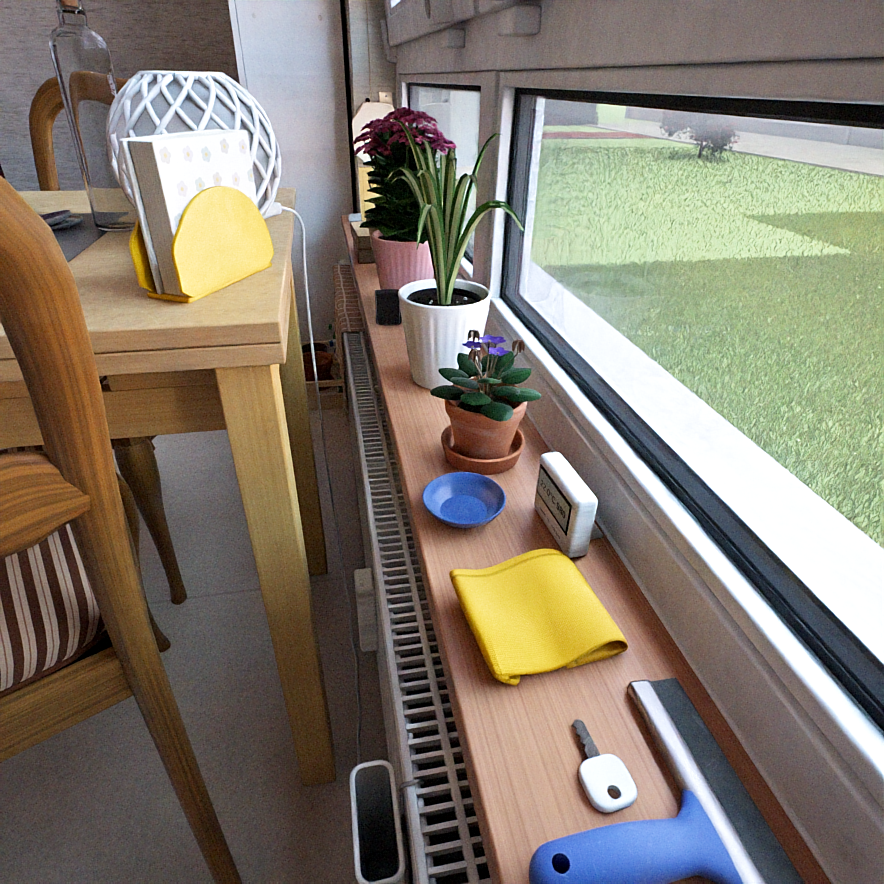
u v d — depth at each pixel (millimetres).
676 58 383
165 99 590
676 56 382
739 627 383
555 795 346
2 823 820
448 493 584
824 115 305
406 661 509
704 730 375
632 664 424
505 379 598
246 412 522
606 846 301
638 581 491
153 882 763
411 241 1040
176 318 479
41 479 410
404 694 487
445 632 447
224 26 2302
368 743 926
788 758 338
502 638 416
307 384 1797
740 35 325
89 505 443
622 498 512
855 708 314
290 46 1638
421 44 1216
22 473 400
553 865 307
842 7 262
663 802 343
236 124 614
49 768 886
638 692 393
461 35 877
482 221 877
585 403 608
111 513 462
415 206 1004
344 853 794
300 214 1876
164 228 483
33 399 377
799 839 327
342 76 1699
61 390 377
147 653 561
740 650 372
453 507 569
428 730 462
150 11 2235
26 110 2323
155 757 902
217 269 534
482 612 433
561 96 622
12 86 2275
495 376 638
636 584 492
